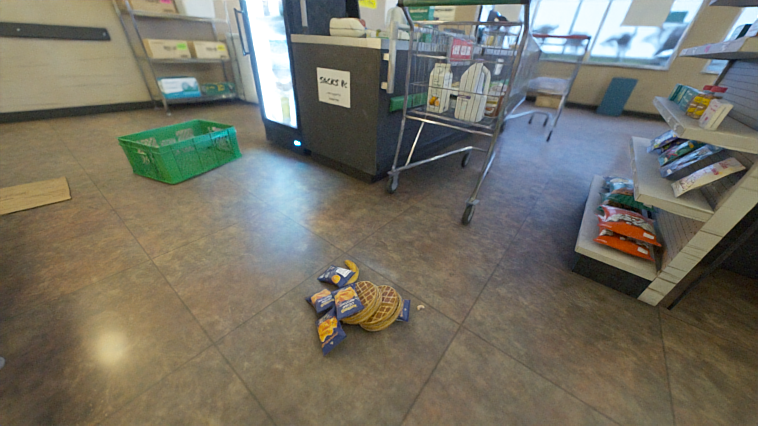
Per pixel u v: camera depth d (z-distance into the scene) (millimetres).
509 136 3214
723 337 991
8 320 888
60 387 734
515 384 808
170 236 1298
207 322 924
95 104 2969
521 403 765
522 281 1176
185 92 3265
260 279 1101
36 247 1183
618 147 3079
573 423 731
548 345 924
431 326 960
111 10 2805
